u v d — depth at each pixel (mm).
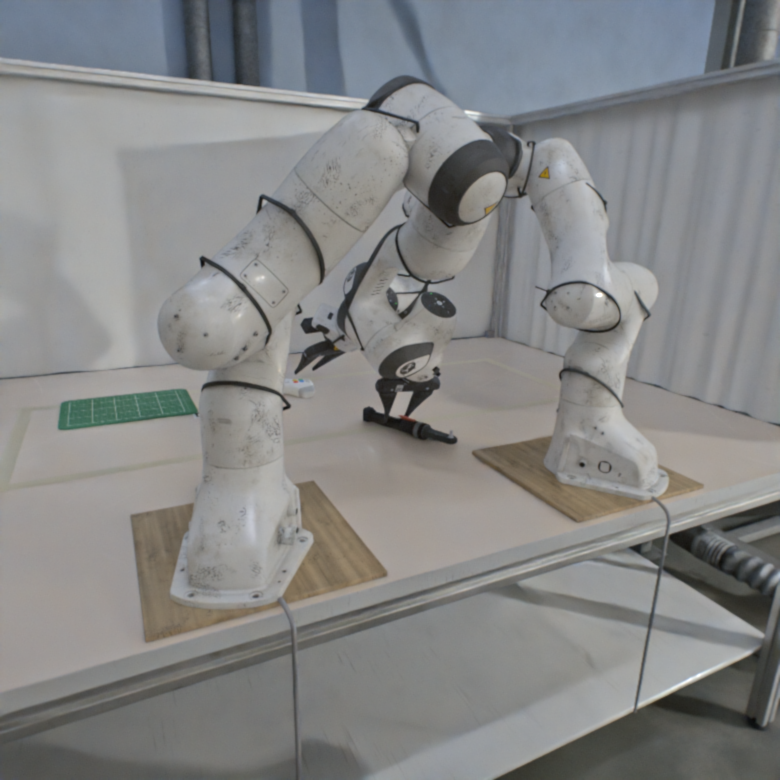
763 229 1382
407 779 1074
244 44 2453
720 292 1498
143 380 1654
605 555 1800
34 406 1421
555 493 1012
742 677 1641
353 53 2771
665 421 1410
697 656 1392
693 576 2101
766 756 1400
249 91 1696
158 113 1645
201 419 758
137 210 1681
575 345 1069
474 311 2309
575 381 1037
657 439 1294
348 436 1273
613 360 1012
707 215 1501
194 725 1177
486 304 2321
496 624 1486
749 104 1384
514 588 1631
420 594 818
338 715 1207
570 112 1835
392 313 1027
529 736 1168
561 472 1072
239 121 1735
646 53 3487
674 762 1380
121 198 1657
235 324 642
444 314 1003
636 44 3439
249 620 696
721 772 1357
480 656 1377
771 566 1807
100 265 1678
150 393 1529
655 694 1278
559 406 1089
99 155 1607
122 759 1101
